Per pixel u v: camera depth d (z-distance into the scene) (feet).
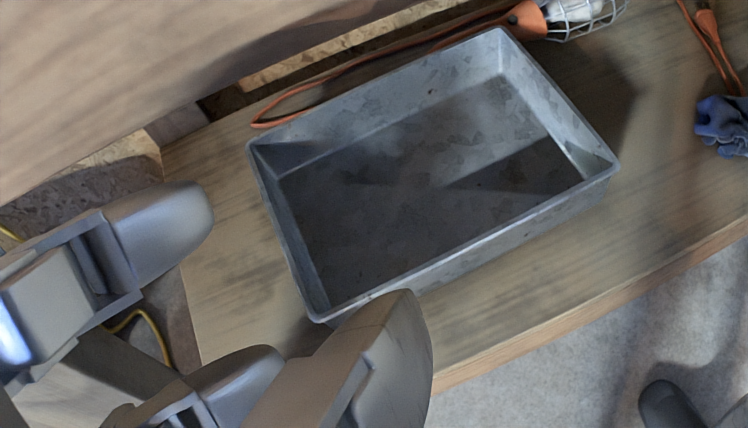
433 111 2.530
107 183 3.208
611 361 2.546
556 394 2.535
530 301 2.046
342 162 2.498
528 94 2.400
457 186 2.325
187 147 2.756
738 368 2.367
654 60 2.439
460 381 2.200
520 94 2.470
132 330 3.163
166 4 0.450
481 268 2.148
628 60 2.467
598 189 2.040
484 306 2.075
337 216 2.374
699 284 2.611
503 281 2.105
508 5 2.745
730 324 2.476
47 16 0.410
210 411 0.525
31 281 0.384
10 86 0.444
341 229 2.341
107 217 0.471
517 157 2.331
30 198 3.043
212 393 0.532
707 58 2.385
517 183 2.274
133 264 0.478
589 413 2.456
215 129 2.771
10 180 0.525
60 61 0.448
